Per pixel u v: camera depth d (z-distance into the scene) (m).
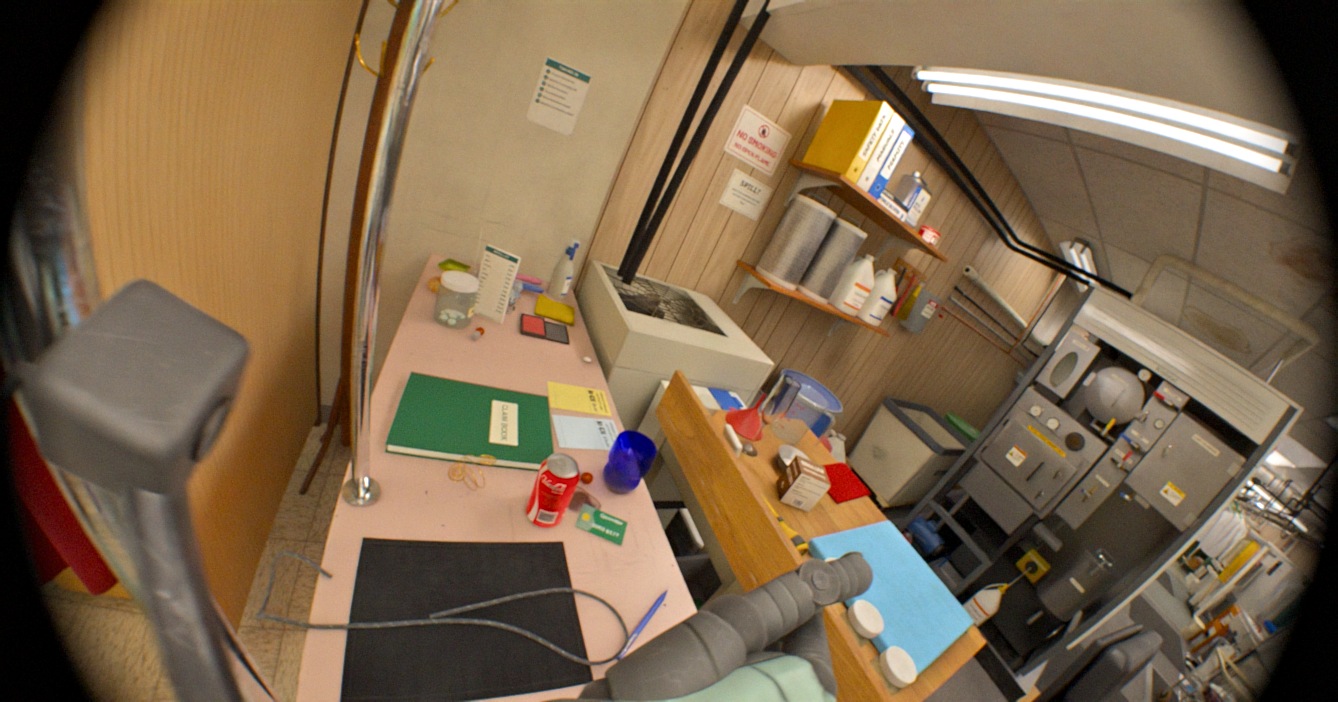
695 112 1.211
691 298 1.742
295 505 1.110
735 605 0.113
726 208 1.593
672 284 1.680
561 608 0.501
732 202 1.583
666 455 0.994
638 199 1.447
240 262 0.641
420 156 1.103
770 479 0.926
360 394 0.415
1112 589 1.676
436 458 0.615
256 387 0.814
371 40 0.869
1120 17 0.365
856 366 2.535
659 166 1.404
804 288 1.741
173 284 0.440
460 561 0.491
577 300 1.551
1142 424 1.454
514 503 0.618
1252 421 1.001
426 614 0.412
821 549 0.739
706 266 1.715
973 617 1.951
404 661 0.356
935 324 2.634
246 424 0.776
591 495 0.707
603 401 0.978
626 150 1.331
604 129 1.266
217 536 0.640
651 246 1.573
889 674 0.469
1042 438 1.867
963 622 0.696
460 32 0.952
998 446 2.051
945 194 1.980
